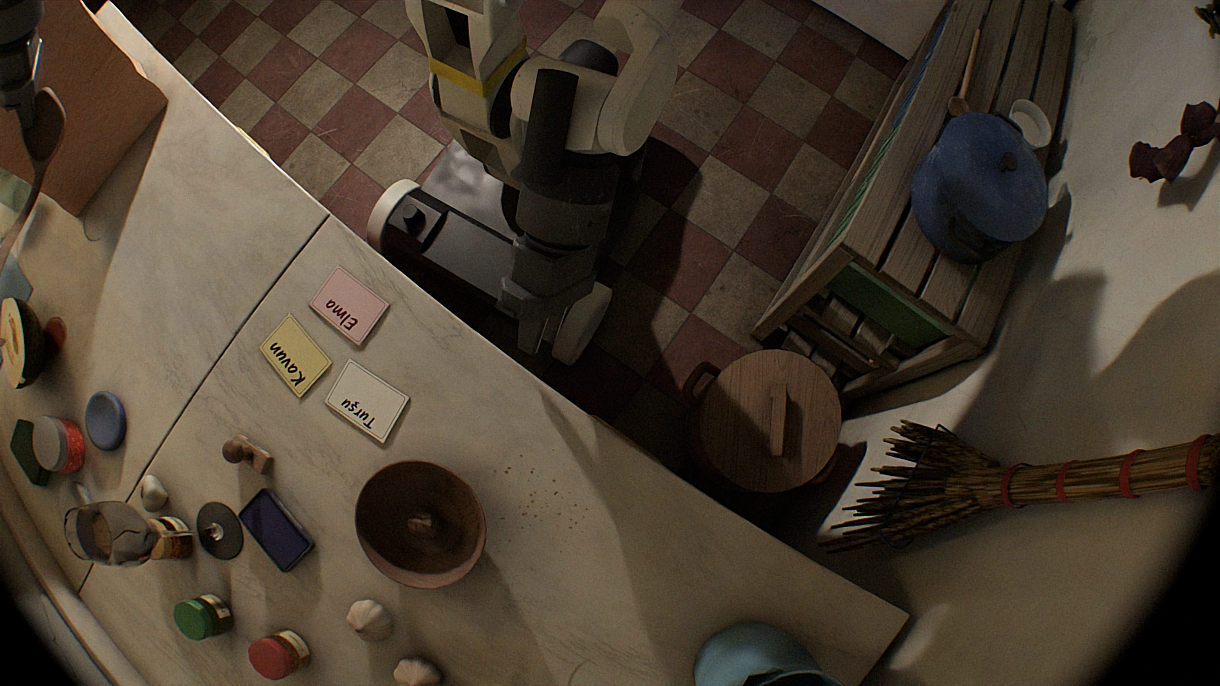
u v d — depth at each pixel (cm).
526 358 151.8
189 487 61.0
